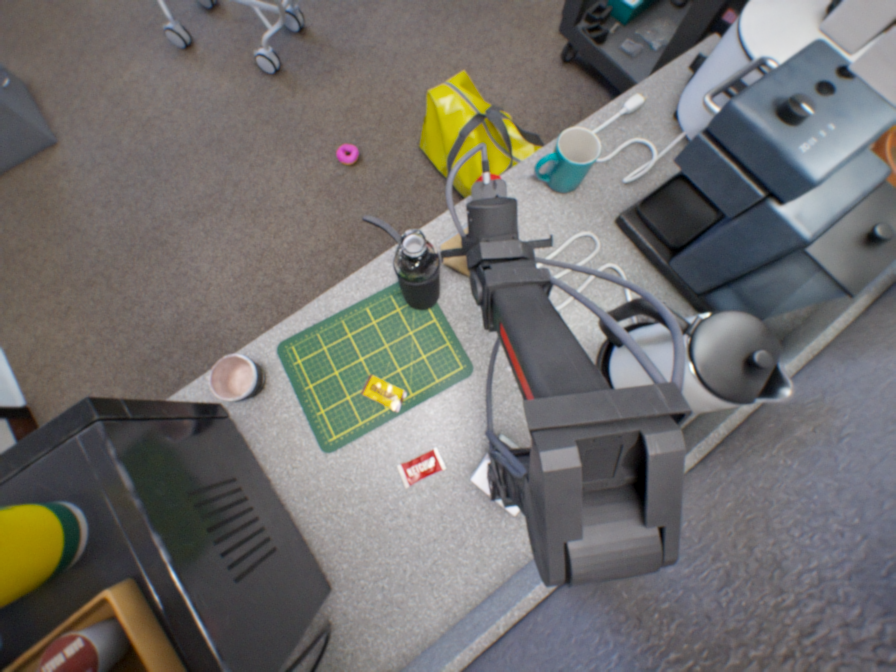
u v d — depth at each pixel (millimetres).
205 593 368
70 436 385
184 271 1667
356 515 613
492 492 512
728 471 493
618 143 777
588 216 738
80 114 1862
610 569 231
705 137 490
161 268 1670
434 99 1495
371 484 624
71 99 1884
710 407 482
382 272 711
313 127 1843
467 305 696
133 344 1590
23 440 382
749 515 404
